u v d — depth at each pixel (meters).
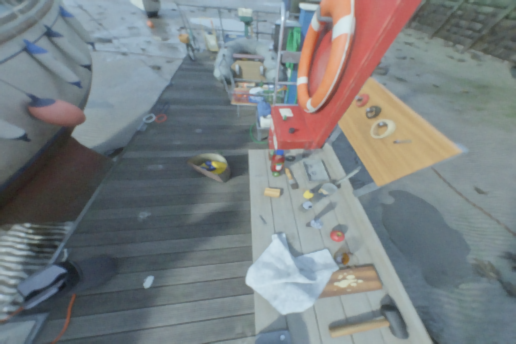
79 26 2.158
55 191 2.025
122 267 1.260
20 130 1.224
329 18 0.727
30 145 1.470
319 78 1.040
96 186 2.432
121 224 1.461
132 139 2.158
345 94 0.786
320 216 0.834
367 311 0.604
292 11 4.210
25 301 0.858
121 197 1.626
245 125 2.546
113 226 1.445
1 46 1.263
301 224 0.798
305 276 0.628
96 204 1.560
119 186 1.701
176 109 2.679
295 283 0.586
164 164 1.932
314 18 0.837
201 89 3.180
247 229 1.520
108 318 1.076
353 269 0.677
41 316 1.040
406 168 0.515
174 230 1.464
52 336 1.008
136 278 1.223
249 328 1.098
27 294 0.879
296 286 0.573
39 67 1.514
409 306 0.558
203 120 2.550
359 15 0.639
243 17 3.809
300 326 0.564
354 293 0.625
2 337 0.885
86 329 1.037
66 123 1.514
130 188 1.708
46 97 1.562
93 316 1.077
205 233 1.468
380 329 0.576
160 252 1.344
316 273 0.644
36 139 1.516
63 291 0.904
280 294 0.554
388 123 0.540
